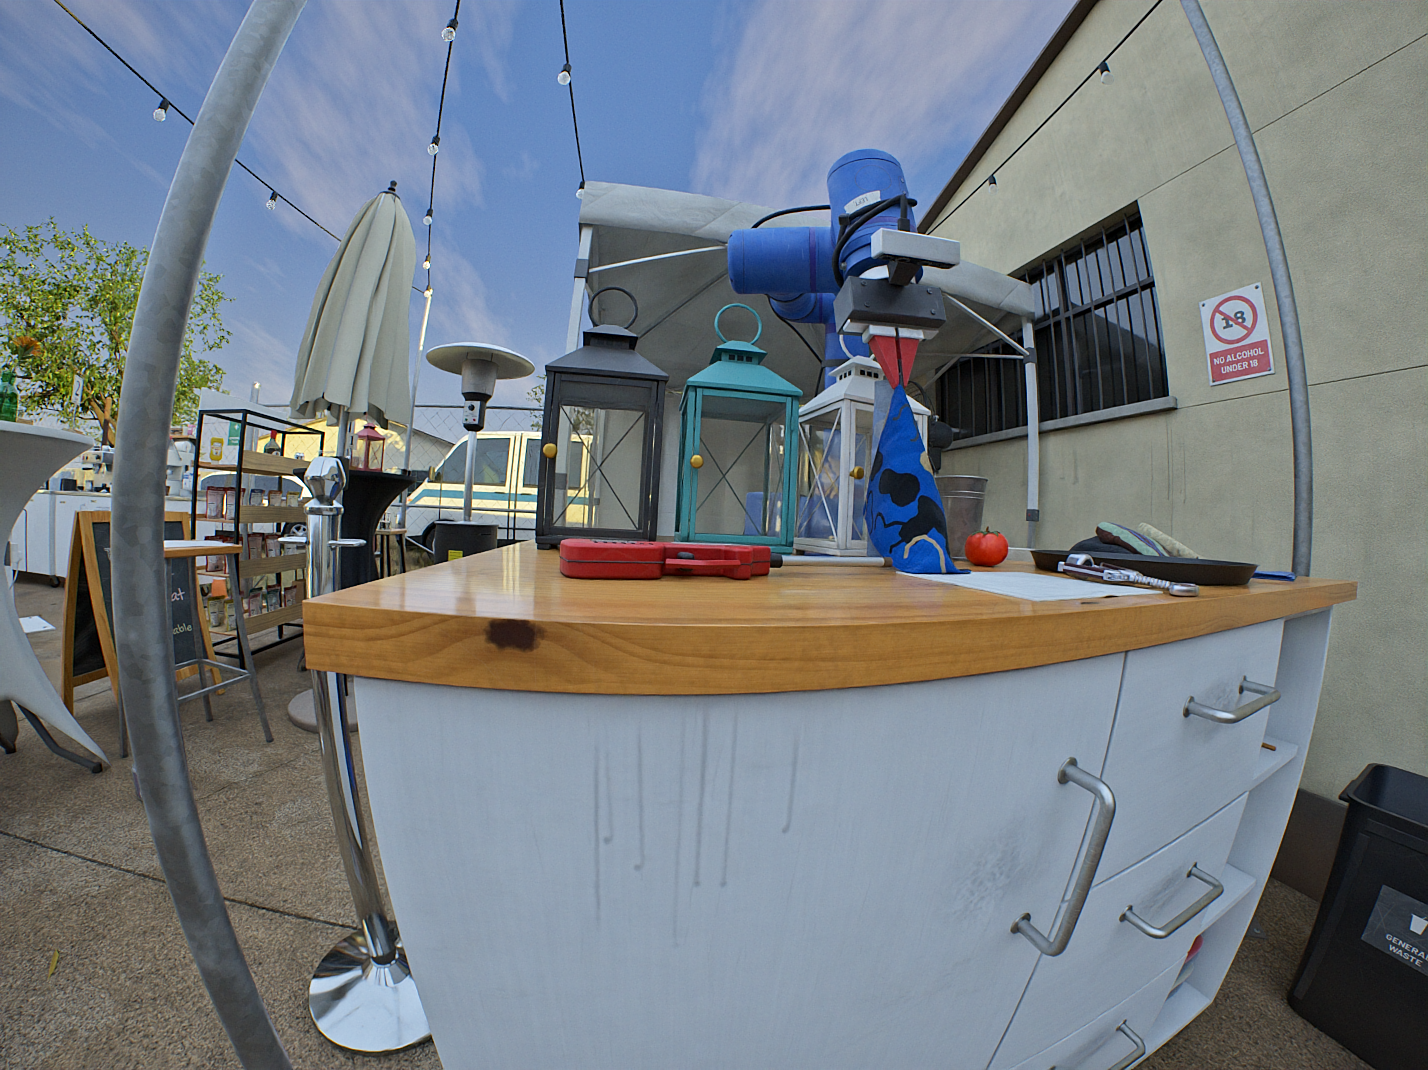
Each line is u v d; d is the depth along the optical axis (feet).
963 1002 0.745
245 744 3.880
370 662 0.492
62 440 2.148
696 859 0.612
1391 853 0.997
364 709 0.521
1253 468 2.915
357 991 1.630
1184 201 3.223
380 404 5.325
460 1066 0.531
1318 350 2.228
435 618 0.509
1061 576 1.374
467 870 0.547
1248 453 2.960
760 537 1.738
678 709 0.603
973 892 0.722
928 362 8.317
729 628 0.577
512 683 0.528
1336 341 2.072
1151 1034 1.249
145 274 0.668
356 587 0.598
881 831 0.671
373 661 0.493
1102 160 4.128
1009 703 0.715
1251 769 1.003
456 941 0.540
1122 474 4.480
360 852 1.809
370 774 0.521
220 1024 1.189
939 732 0.685
